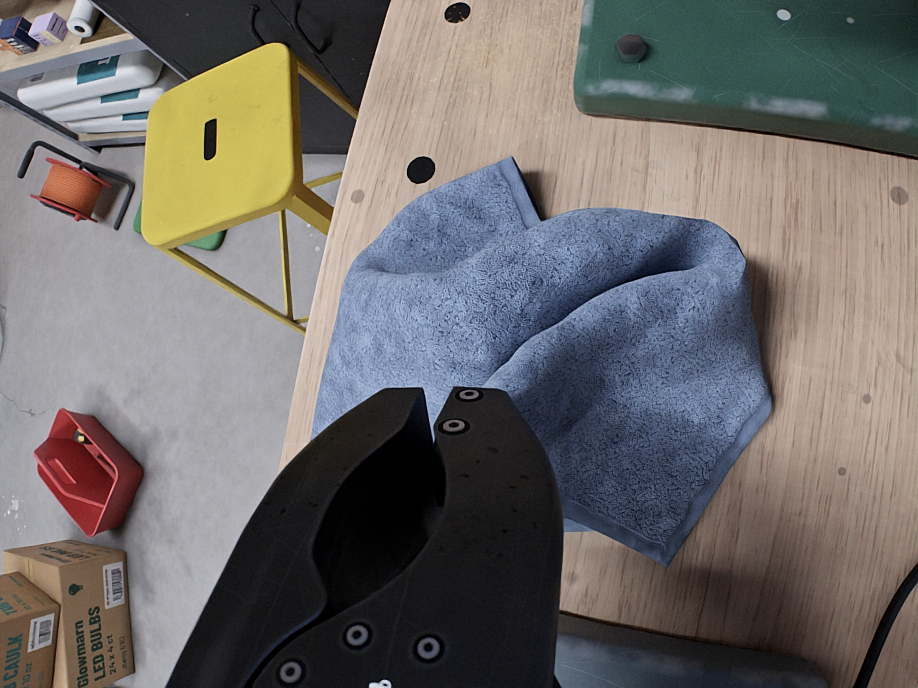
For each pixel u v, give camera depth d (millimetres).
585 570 250
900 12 218
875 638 200
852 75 221
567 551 253
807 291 242
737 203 257
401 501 138
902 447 218
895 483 216
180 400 1409
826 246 242
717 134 265
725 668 198
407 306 206
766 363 242
